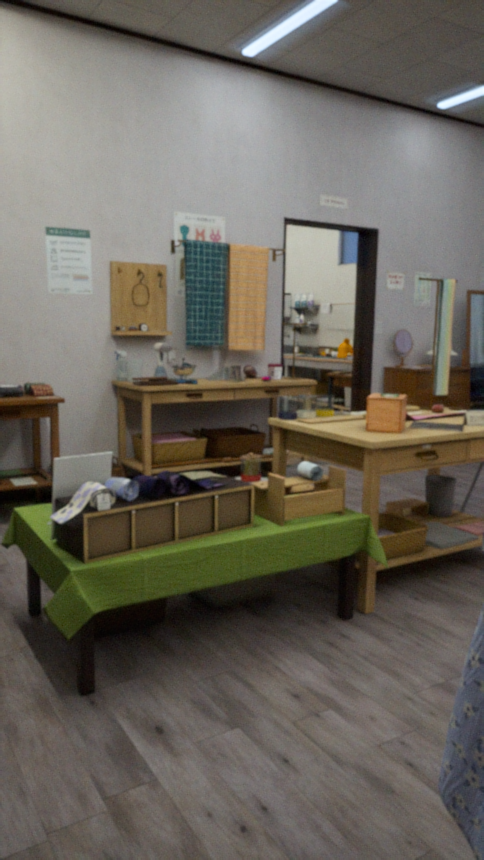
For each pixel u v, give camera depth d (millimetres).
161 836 1518
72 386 4425
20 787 1671
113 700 2060
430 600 2858
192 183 4679
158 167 4530
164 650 2381
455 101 5379
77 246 4310
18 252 4125
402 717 1994
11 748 1823
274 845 1496
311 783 1700
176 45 4466
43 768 1743
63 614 1955
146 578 2094
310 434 2994
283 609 2742
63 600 1954
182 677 2200
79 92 4186
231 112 4763
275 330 5228
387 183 5625
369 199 5546
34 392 3903
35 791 1658
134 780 1701
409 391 5626
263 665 2286
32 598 2631
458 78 5023
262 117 4901
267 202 5026
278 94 4946
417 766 1773
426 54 4595
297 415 3227
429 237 5973
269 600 2830
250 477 2943
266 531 2370
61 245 4255
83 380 4459
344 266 8956
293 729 1926
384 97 5448
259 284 4918
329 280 9250
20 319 4187
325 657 2348
